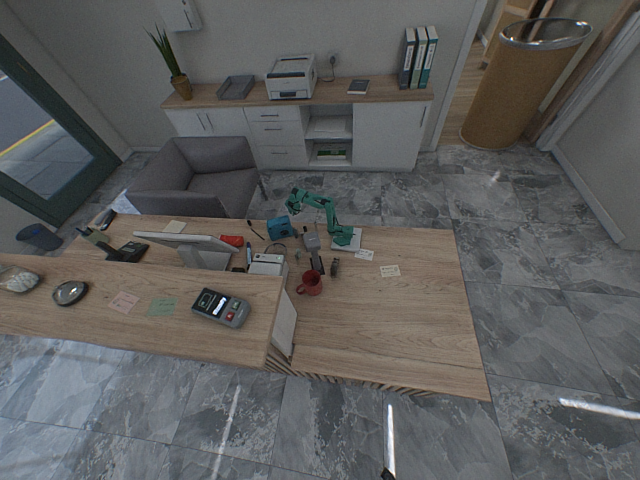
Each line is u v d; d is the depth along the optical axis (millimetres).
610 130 1994
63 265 899
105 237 1392
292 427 1418
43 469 1449
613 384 1408
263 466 1337
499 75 2191
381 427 1378
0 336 1952
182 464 1381
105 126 2997
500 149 2605
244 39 2123
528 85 2124
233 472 1337
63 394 1659
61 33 2336
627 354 1482
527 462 1259
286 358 1030
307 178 2663
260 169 2831
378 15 1877
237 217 1887
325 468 1307
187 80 2174
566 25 2050
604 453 1262
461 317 975
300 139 2360
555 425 1328
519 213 2121
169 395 1579
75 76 2642
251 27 2049
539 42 1943
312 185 2590
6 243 2265
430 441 1327
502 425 1341
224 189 1952
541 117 2486
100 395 1627
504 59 2116
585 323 1589
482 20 4332
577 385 1415
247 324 701
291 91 2007
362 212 2305
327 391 1502
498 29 3322
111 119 3002
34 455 1491
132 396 1601
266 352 666
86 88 2729
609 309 1625
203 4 1983
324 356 943
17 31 2292
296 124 2238
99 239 1361
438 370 878
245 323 704
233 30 2085
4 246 2256
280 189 2605
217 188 1955
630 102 1880
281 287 769
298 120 2204
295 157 2542
